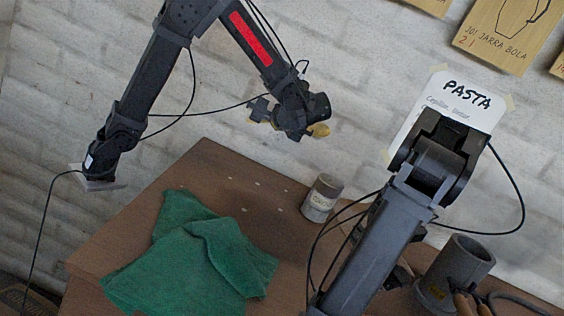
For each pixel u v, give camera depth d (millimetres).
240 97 1206
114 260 678
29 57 1269
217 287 718
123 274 639
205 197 957
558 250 1212
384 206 503
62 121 1325
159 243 717
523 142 1123
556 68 997
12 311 1365
